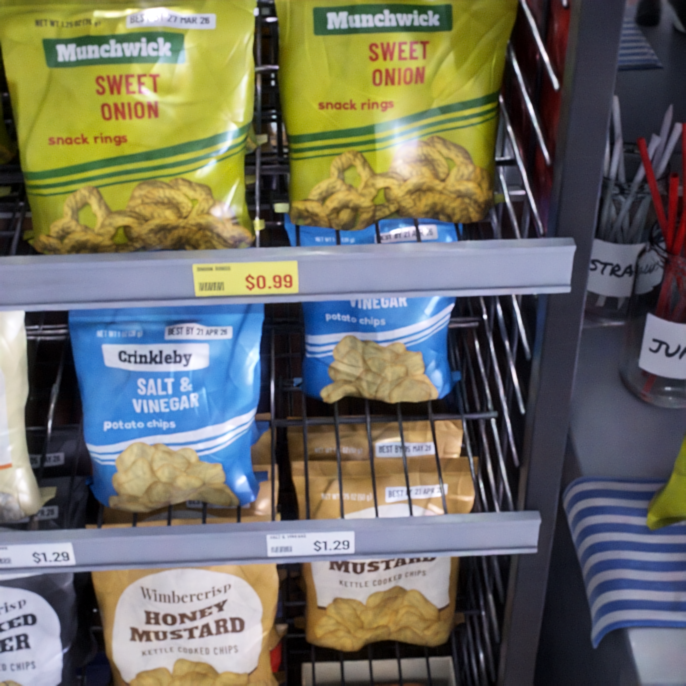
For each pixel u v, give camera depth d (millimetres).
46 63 749
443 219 809
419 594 1117
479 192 800
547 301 806
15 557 908
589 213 764
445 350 1033
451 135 792
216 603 1038
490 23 776
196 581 1020
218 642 1048
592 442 1181
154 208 763
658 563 1062
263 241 1439
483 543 924
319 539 912
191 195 761
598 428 1196
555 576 1304
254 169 876
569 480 1218
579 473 1154
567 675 1261
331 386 1027
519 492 936
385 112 773
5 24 746
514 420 1525
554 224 773
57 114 750
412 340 1001
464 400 1212
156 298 773
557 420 868
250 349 907
